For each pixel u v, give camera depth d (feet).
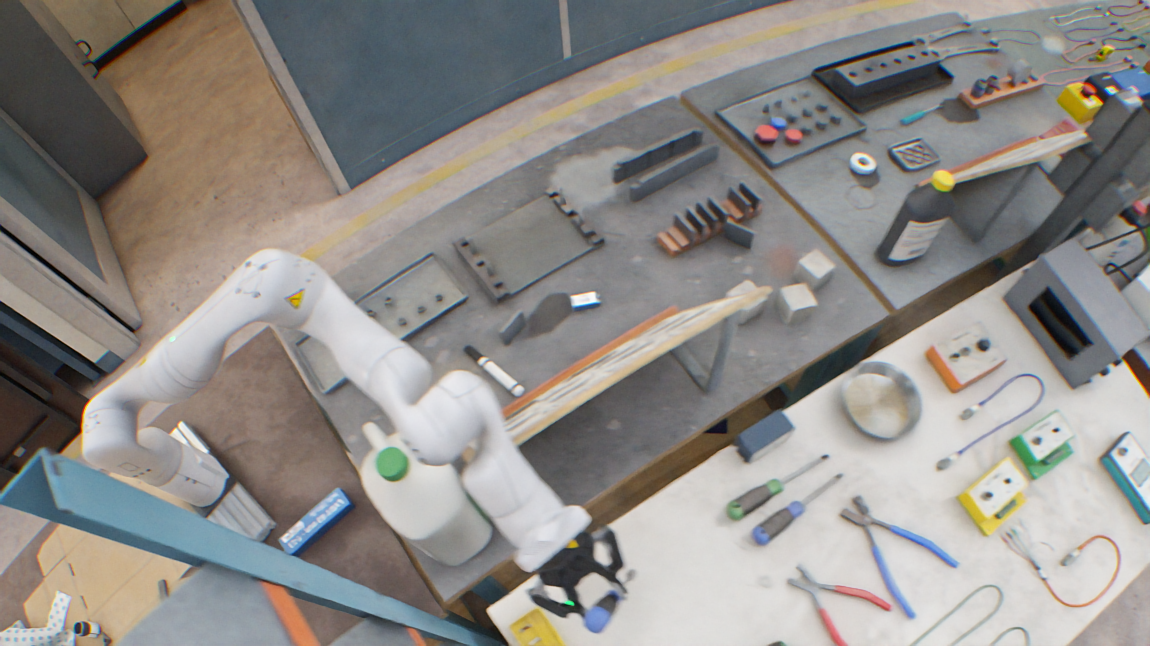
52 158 5.574
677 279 3.645
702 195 3.696
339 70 5.039
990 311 3.679
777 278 3.649
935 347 3.510
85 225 6.017
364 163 6.450
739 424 5.762
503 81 6.421
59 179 5.653
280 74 4.652
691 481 3.584
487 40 5.691
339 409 3.586
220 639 1.315
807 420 3.612
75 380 6.567
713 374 3.342
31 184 4.760
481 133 6.782
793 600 3.536
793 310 3.462
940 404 3.625
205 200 6.753
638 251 3.661
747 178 3.709
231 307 2.144
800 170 3.718
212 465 3.444
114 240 6.733
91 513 0.804
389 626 2.371
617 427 3.573
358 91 5.438
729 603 3.534
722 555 3.553
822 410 3.617
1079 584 3.546
